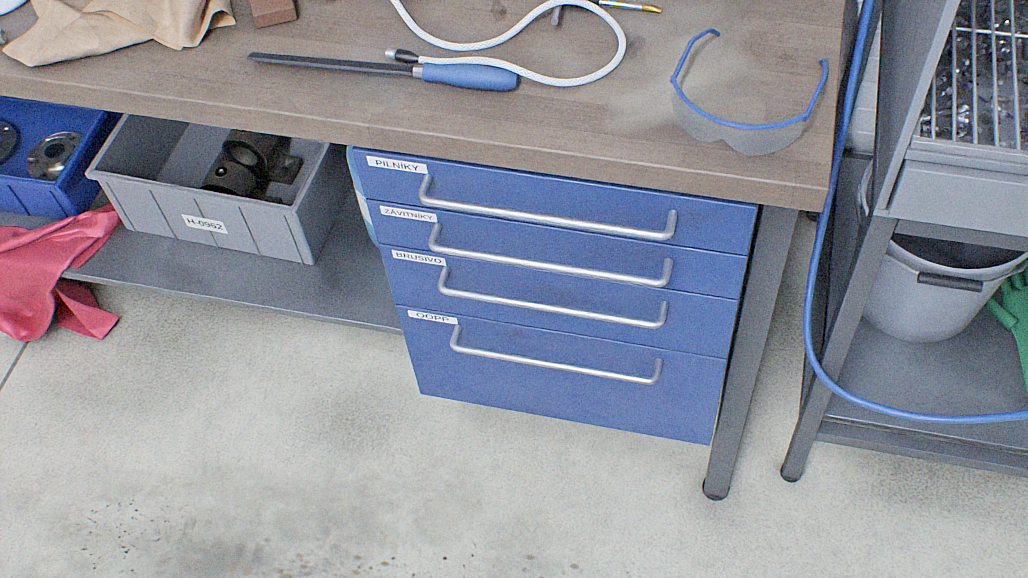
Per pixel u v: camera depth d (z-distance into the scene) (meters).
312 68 1.202
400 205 1.257
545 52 1.203
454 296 1.397
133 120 1.942
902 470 1.850
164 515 1.854
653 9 1.231
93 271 1.934
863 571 1.749
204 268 1.928
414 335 1.508
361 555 1.798
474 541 1.805
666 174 1.106
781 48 1.192
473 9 1.250
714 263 1.214
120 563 1.807
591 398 1.546
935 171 1.144
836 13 1.222
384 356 2.026
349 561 1.793
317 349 2.041
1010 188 1.137
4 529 1.851
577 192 1.163
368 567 1.786
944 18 0.993
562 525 1.816
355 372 2.008
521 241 1.262
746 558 1.770
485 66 1.157
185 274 1.922
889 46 1.324
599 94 1.161
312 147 2.086
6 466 1.921
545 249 1.264
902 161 1.184
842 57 1.878
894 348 1.762
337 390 1.987
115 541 1.830
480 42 1.204
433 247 1.248
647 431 1.593
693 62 1.184
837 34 1.202
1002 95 1.314
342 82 1.187
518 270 1.314
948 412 1.689
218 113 1.188
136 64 1.217
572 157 1.117
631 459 1.882
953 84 1.180
